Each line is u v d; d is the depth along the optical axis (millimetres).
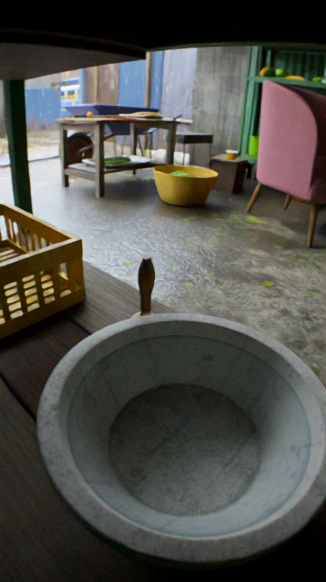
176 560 169
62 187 2226
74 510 196
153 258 1250
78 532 260
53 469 223
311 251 1418
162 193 1882
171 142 2259
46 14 288
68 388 309
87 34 337
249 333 385
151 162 2368
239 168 2205
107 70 4029
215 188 2335
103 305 608
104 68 4050
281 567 229
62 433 264
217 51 2605
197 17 341
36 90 6628
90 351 349
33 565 226
